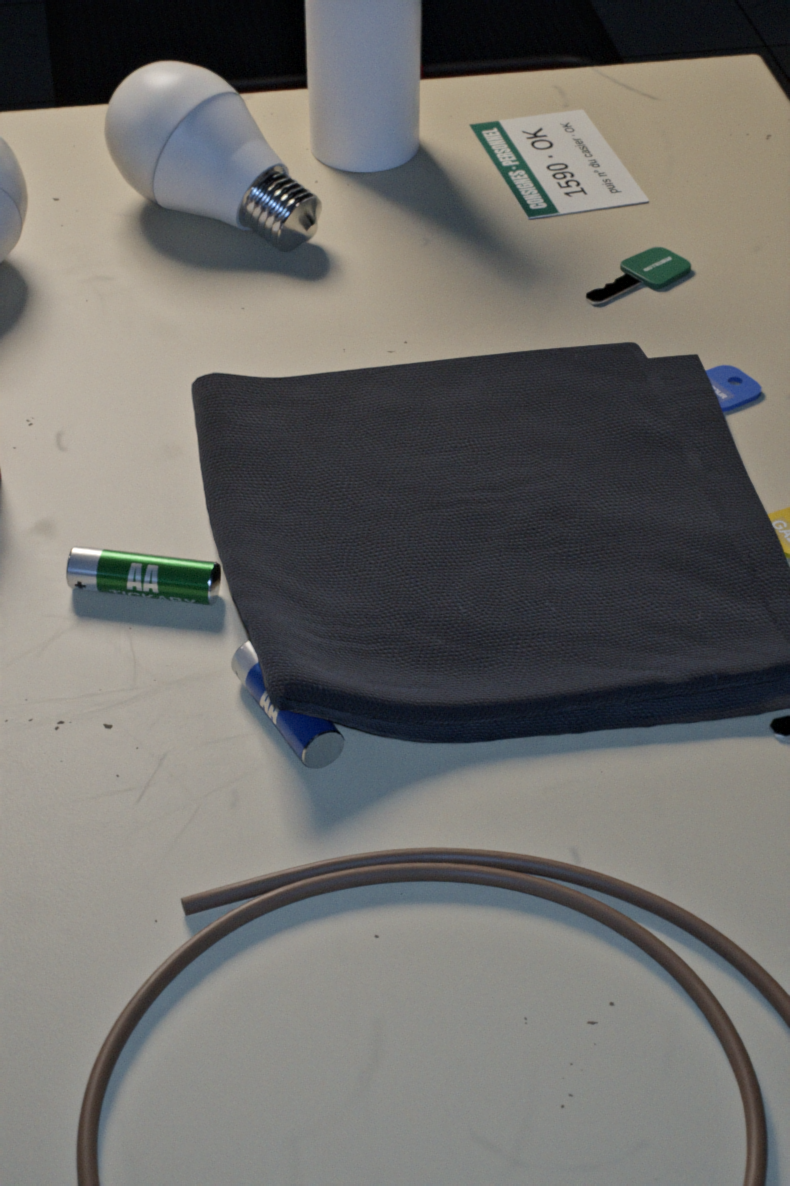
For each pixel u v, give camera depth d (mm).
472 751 673
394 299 871
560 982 603
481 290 876
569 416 801
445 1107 570
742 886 630
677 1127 566
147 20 3004
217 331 853
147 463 787
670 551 740
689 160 958
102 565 722
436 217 920
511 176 945
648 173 949
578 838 644
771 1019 593
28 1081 577
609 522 753
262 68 2894
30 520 761
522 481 771
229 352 842
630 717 678
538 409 805
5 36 2978
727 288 878
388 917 621
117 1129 565
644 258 889
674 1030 590
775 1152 560
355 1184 552
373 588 726
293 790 660
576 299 871
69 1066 580
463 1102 572
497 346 845
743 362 837
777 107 996
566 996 599
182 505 768
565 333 852
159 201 905
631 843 643
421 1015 594
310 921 620
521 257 896
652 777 664
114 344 846
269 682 655
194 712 686
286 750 673
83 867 635
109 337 850
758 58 1034
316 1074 578
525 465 778
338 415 802
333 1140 562
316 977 604
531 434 793
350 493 766
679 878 632
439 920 620
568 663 696
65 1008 595
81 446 795
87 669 701
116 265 890
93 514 764
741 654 695
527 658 699
